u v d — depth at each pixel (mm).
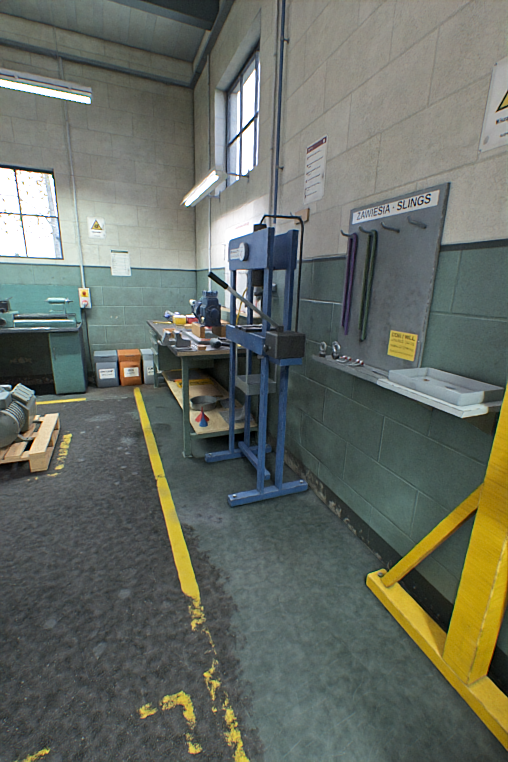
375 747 1047
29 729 1066
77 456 2707
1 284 4039
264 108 2559
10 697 1145
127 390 4354
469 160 1181
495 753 1041
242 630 1388
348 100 1715
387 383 1278
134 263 4555
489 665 1258
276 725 1092
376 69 1532
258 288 2151
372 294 1641
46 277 4232
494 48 1081
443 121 1258
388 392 1619
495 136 1096
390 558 1694
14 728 1067
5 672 1217
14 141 3791
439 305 1333
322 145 1936
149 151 4287
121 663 1256
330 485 2136
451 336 1296
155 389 4425
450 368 1310
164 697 1157
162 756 1014
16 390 2715
